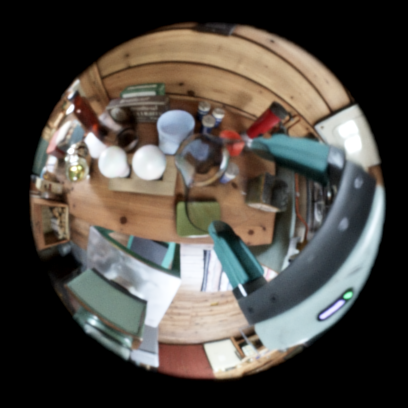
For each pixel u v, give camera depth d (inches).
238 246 3.74
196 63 5.48
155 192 8.59
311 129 10.09
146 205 9.25
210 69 6.13
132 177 8.15
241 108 11.92
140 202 9.12
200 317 37.45
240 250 3.52
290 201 11.45
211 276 40.93
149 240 28.01
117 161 5.32
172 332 31.49
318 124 7.72
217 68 6.12
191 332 34.34
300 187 14.05
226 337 38.67
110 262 10.37
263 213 12.15
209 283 40.43
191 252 40.14
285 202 9.95
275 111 5.94
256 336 35.49
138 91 6.17
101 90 4.30
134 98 6.33
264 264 13.50
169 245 32.26
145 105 7.03
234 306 42.43
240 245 3.84
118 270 10.59
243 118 12.81
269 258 12.93
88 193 7.44
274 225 13.64
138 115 8.27
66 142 13.98
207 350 23.71
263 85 6.99
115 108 6.11
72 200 6.45
